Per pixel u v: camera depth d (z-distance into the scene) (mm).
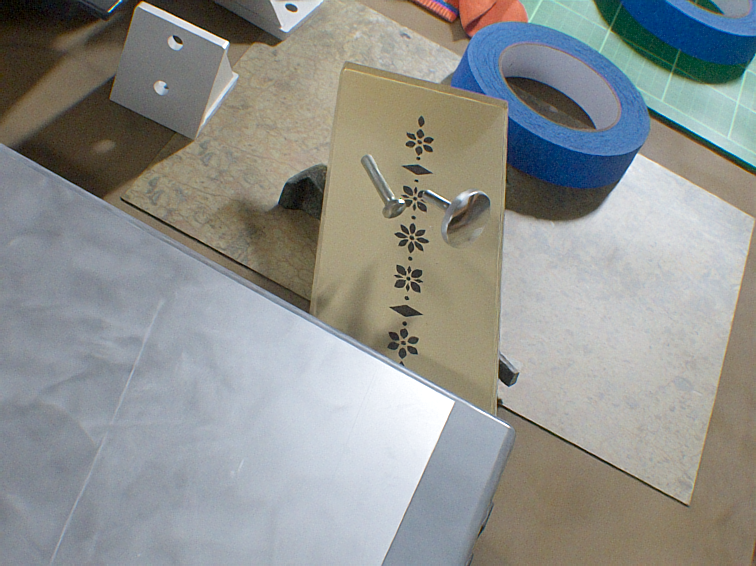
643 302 797
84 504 501
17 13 775
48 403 525
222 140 762
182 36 718
